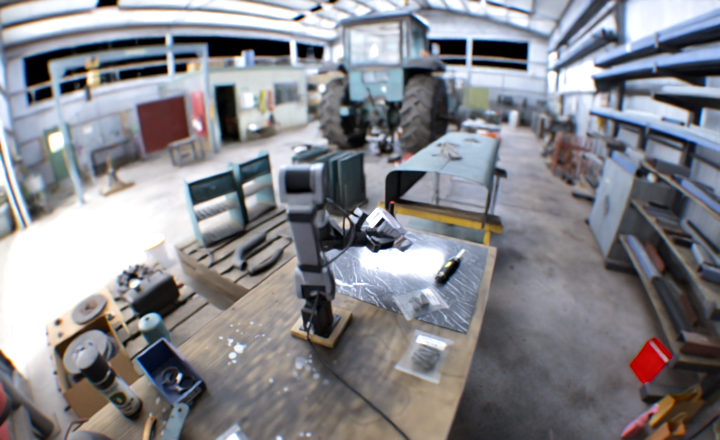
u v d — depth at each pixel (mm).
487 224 1695
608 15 3145
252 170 2491
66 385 788
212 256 2050
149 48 4682
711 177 1170
